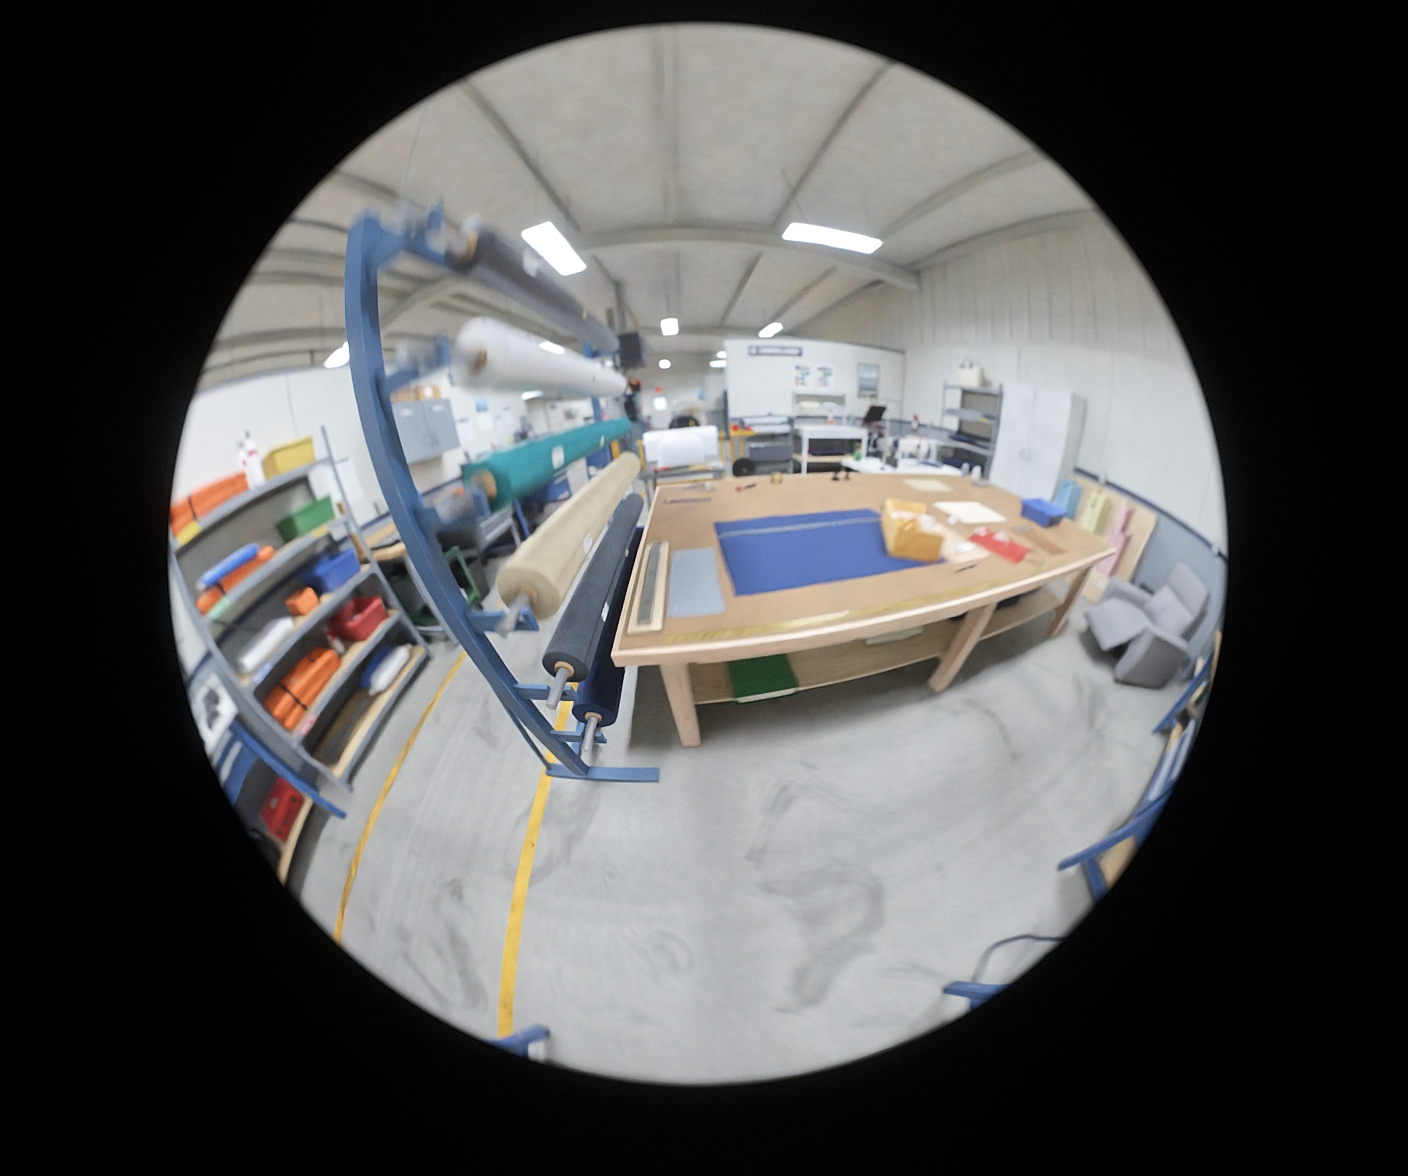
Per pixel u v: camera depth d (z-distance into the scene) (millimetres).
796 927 469
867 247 1962
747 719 1274
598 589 1042
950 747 904
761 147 1168
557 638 794
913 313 3319
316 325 1400
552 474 739
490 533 2364
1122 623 672
